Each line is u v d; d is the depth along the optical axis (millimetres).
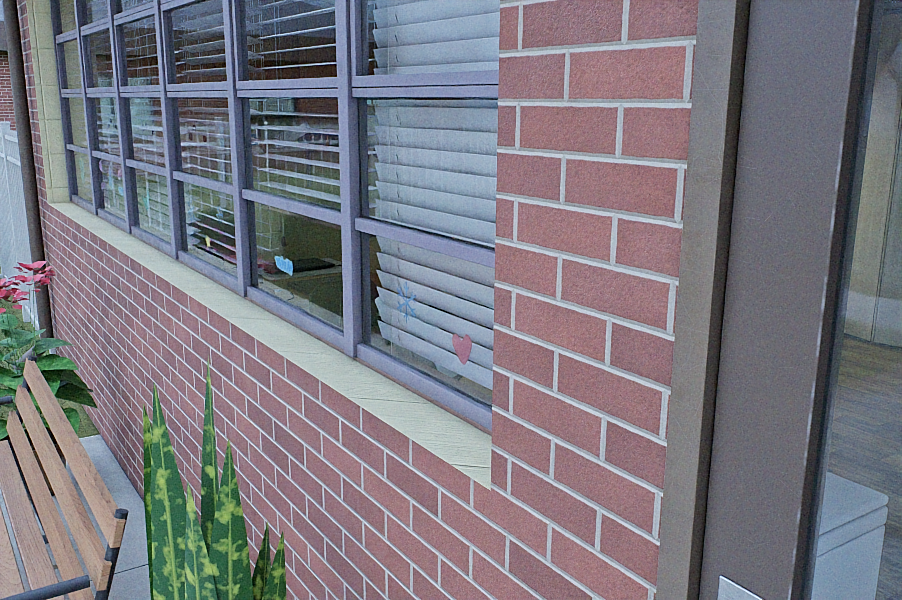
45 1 4833
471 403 1631
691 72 923
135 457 3781
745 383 919
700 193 919
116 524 2001
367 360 1986
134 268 3324
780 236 860
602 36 1029
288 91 2176
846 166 803
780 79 837
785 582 908
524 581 1317
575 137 1092
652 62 968
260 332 2286
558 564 1238
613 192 1047
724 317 932
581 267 1114
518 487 1299
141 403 3530
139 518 3589
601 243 1076
